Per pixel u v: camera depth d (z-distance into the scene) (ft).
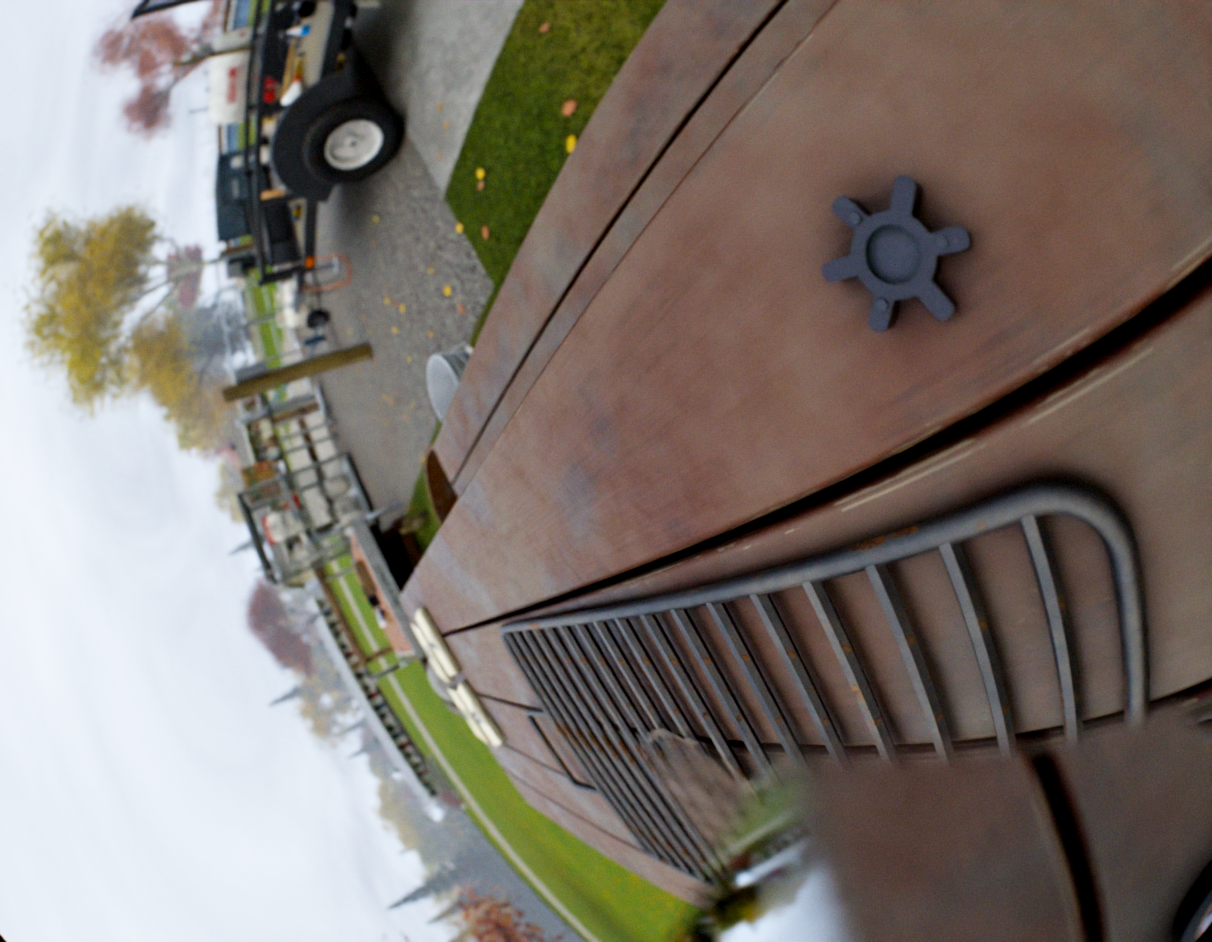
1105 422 0.286
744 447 0.666
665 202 0.617
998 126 0.268
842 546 0.591
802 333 0.538
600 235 2.100
